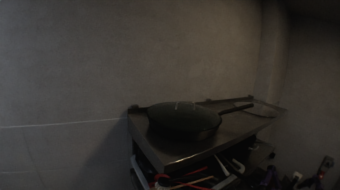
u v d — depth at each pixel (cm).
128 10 62.1
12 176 44.7
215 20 92.3
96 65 62.1
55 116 56.6
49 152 57.2
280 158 162.4
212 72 103.7
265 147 120.9
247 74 132.2
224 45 103.5
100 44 60.3
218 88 112.2
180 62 86.6
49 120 55.2
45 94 51.8
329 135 104.2
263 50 131.3
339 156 88.5
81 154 67.6
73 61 55.8
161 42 76.5
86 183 72.8
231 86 121.5
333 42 94.0
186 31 82.7
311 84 126.8
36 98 49.6
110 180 81.7
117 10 59.4
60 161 61.4
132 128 65.7
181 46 83.9
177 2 73.9
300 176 83.8
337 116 96.8
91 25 55.4
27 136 49.2
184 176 61.2
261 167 188.8
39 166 54.6
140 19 66.6
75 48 54.7
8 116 42.1
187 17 80.3
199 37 89.0
